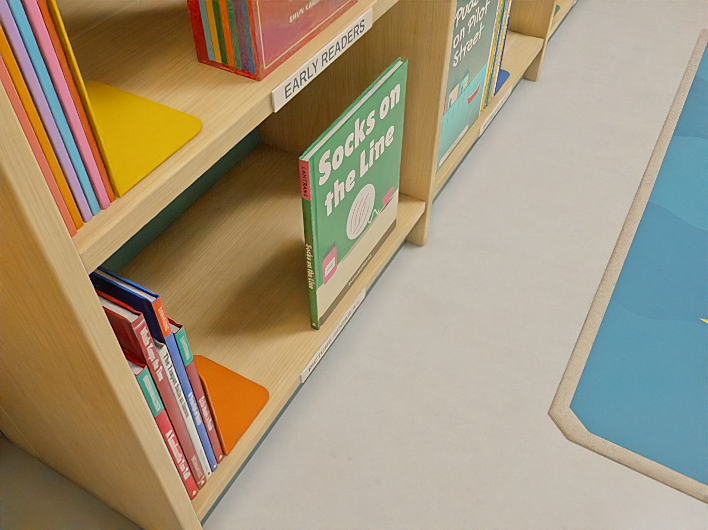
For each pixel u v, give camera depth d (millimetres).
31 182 322
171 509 604
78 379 472
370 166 773
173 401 562
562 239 1076
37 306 409
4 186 313
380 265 905
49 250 349
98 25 559
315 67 533
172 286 872
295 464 807
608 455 812
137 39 543
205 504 672
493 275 1022
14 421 713
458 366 906
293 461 809
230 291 867
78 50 531
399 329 949
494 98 1181
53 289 373
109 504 757
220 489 692
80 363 443
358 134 706
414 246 1064
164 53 528
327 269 772
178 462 613
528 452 818
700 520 760
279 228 949
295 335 818
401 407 862
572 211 1123
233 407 745
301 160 627
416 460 811
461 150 1076
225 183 1017
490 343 933
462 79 970
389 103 752
